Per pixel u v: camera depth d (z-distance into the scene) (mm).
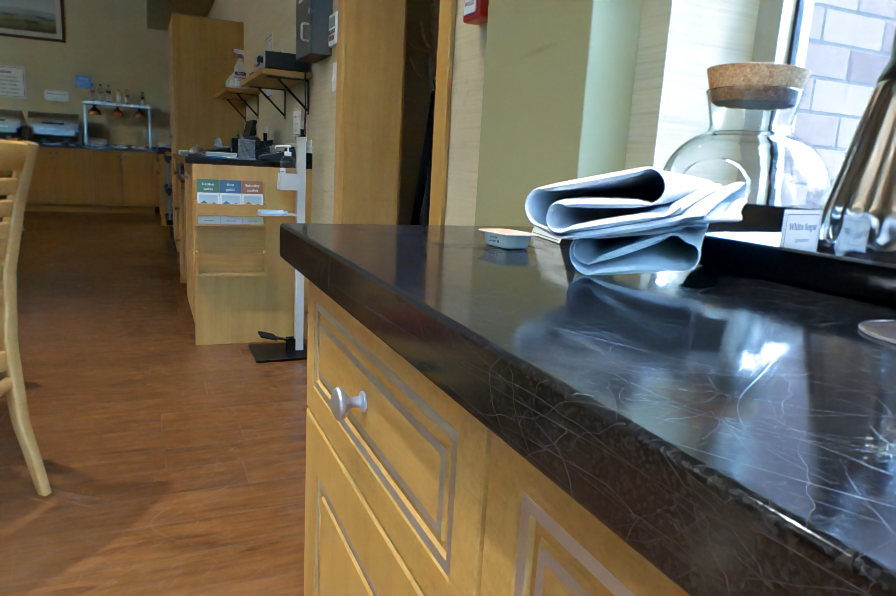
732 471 179
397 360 483
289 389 2764
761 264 519
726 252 547
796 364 288
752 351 305
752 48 1134
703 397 238
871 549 144
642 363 276
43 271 4940
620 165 1157
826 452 195
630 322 350
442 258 544
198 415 2441
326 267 557
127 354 3103
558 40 1164
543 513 308
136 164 9375
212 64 5450
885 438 209
